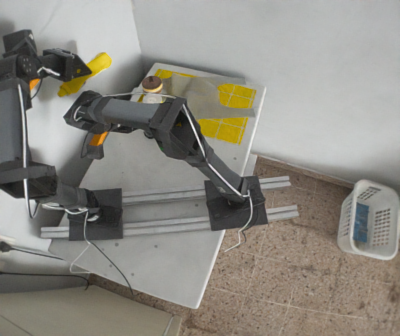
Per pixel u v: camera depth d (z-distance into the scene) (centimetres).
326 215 169.8
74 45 74.3
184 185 89.9
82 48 78.9
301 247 160.0
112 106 52.9
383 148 126.0
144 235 81.8
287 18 80.9
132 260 78.0
